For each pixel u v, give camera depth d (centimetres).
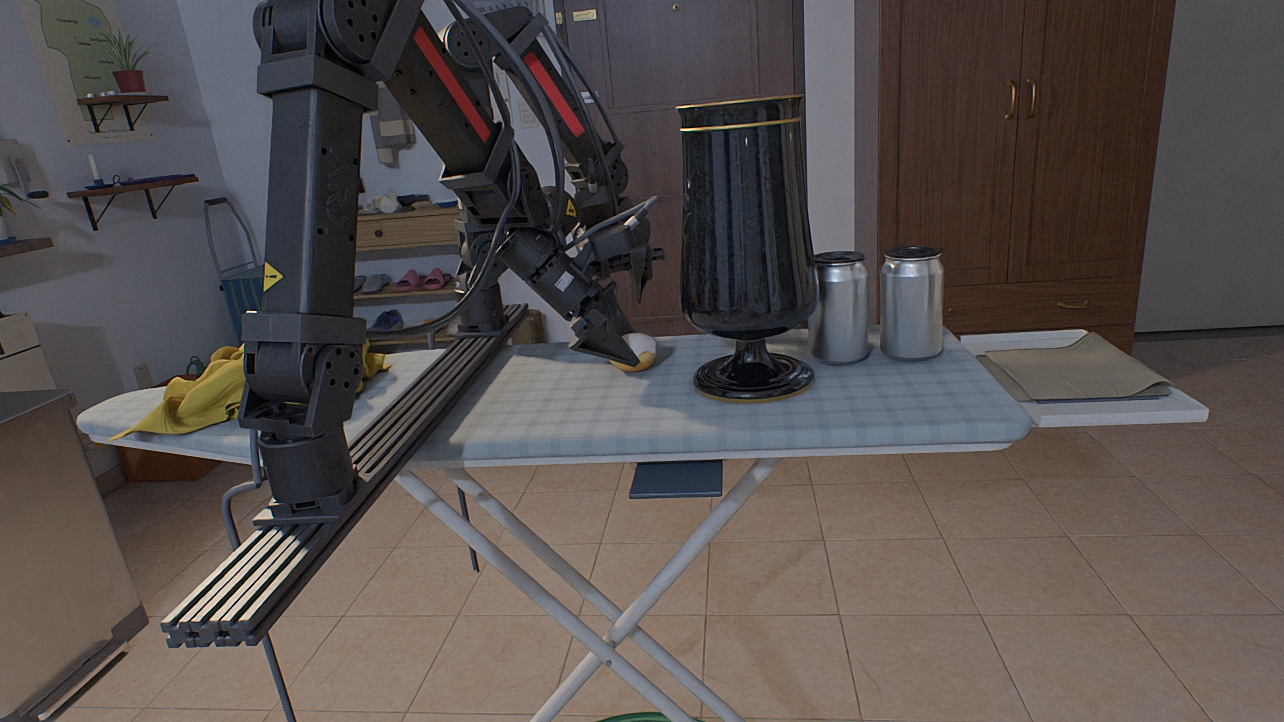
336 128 55.1
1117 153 247.0
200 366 308.9
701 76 303.8
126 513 253.6
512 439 71.8
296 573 49.7
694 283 72.9
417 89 64.8
